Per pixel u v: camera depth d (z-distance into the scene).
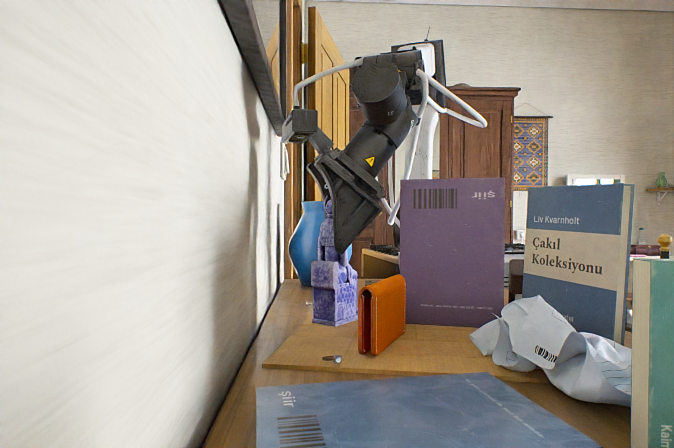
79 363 0.138
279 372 0.405
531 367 0.382
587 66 3.999
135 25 0.181
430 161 0.813
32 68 0.114
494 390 0.323
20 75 0.110
